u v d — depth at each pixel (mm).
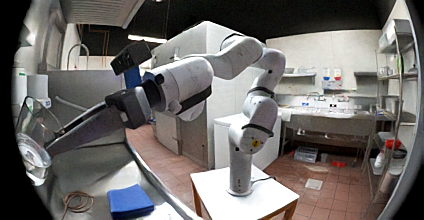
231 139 544
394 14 846
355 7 1839
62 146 94
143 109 168
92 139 121
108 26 3994
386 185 633
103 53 4002
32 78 304
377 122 1731
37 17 302
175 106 236
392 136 1018
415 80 620
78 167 485
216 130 2077
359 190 1082
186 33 2467
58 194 232
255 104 479
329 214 934
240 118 2144
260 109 461
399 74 666
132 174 583
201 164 2319
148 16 4448
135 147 2848
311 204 1184
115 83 938
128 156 763
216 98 2283
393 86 1310
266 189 555
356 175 1408
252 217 394
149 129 4305
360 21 1834
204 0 4017
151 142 3254
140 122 159
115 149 824
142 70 4950
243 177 530
